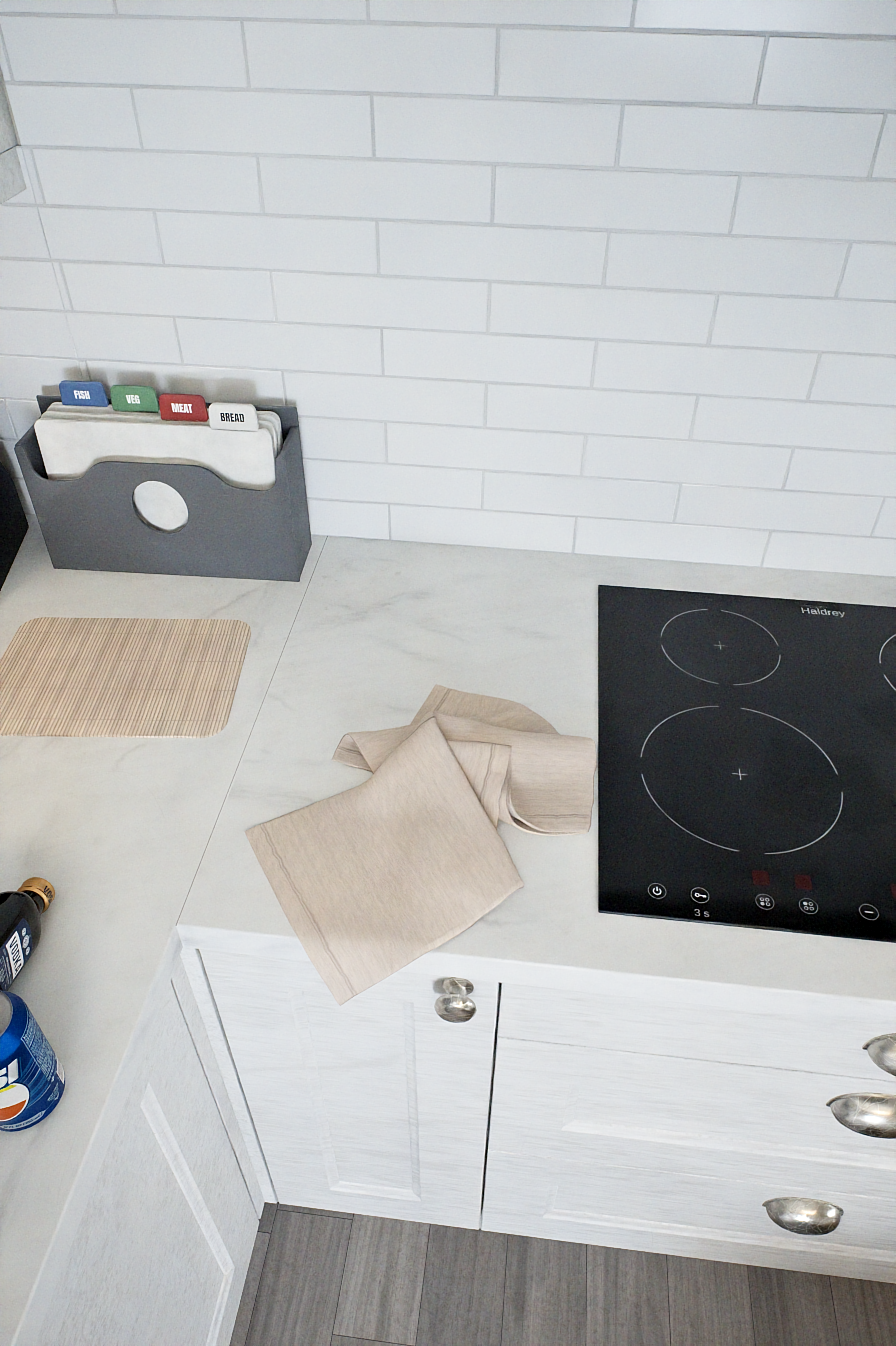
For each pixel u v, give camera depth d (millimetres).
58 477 1197
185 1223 1043
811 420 1137
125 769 997
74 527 1221
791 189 974
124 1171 854
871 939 845
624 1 885
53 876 893
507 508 1269
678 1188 1167
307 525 1280
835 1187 1112
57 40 961
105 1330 840
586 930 854
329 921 852
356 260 1074
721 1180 1136
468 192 1013
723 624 1184
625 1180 1169
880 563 1258
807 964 829
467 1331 1383
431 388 1167
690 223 1007
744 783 983
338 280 1092
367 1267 1445
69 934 846
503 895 867
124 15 941
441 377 1157
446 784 945
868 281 1025
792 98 920
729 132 946
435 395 1173
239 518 1191
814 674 1114
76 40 959
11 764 1001
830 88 911
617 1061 968
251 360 1171
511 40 916
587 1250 1465
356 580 1256
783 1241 1258
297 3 916
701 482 1210
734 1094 986
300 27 929
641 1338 1378
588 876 899
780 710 1067
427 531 1309
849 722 1053
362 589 1241
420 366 1150
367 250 1065
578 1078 1003
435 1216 1332
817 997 810
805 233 1000
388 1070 1062
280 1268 1443
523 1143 1131
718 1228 1263
